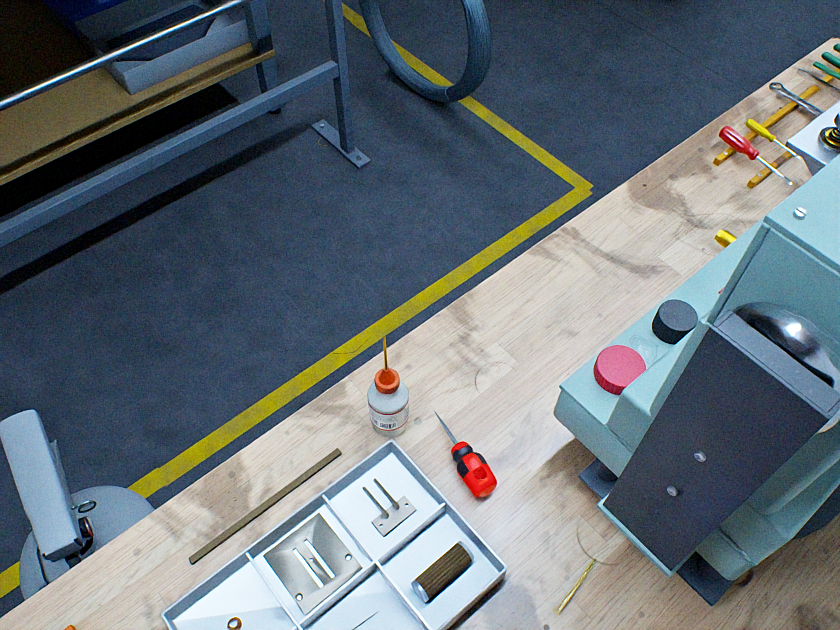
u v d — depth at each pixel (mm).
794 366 373
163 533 737
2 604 1509
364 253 2069
